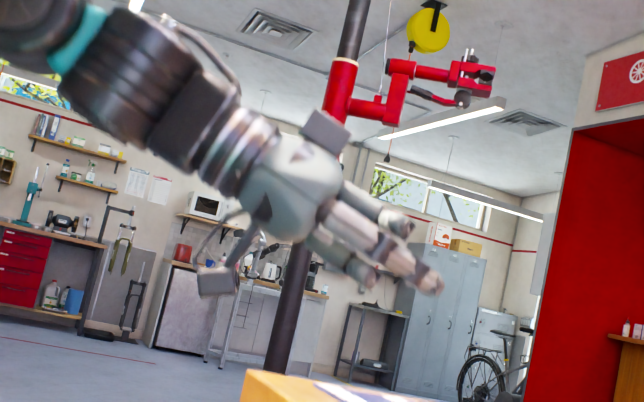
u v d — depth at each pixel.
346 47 2.059
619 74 4.868
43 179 7.029
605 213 5.032
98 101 0.428
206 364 6.915
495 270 9.368
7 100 7.248
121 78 0.430
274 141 0.448
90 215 7.509
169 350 7.316
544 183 8.710
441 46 4.923
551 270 4.840
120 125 0.434
